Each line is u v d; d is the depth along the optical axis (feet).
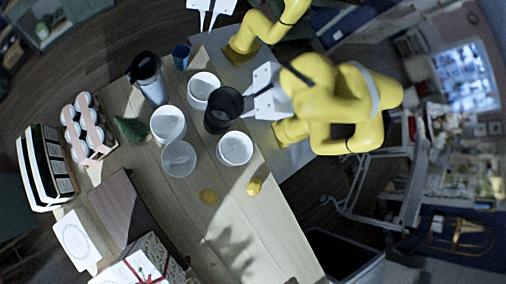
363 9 3.410
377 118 1.263
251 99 2.483
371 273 3.010
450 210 4.100
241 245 2.159
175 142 1.636
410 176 3.632
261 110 1.199
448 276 3.995
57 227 0.973
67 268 2.455
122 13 3.000
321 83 0.818
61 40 2.014
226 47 2.295
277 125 2.536
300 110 0.901
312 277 2.636
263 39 1.727
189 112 1.912
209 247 1.995
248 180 2.207
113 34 3.025
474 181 5.679
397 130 8.406
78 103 1.082
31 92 1.733
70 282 2.409
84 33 2.476
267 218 2.307
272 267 2.335
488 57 3.403
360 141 1.376
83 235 1.142
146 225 1.475
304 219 5.618
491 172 4.800
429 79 9.125
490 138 6.260
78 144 1.117
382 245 7.791
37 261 1.791
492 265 2.263
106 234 1.468
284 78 0.939
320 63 0.784
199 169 1.969
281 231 2.390
